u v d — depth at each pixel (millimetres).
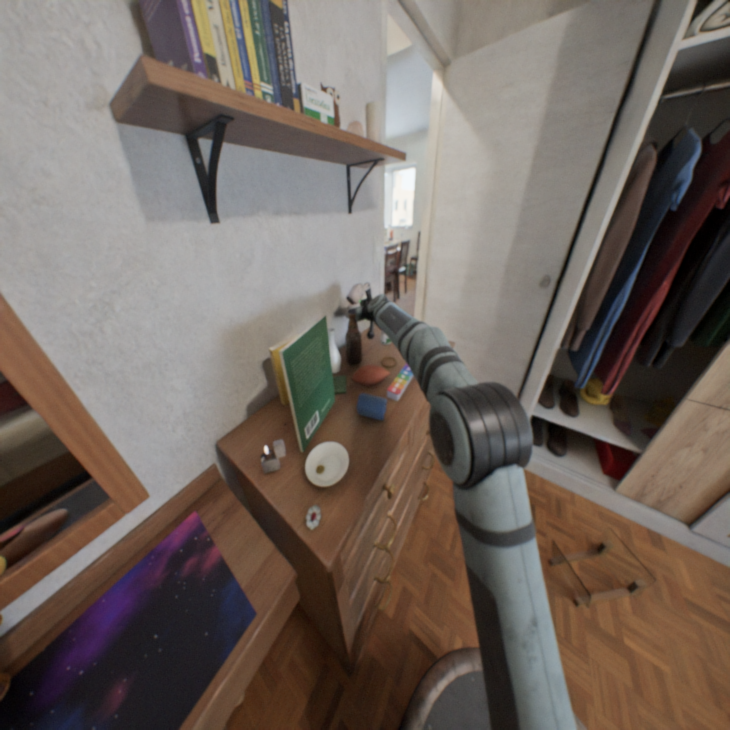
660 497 1175
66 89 337
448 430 307
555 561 1107
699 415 988
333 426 656
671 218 1012
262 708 834
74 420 401
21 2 296
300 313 817
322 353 620
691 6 671
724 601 996
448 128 1483
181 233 486
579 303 1145
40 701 373
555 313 1358
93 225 385
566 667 876
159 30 346
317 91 515
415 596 1055
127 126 392
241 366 671
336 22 681
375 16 802
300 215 726
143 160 417
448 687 576
